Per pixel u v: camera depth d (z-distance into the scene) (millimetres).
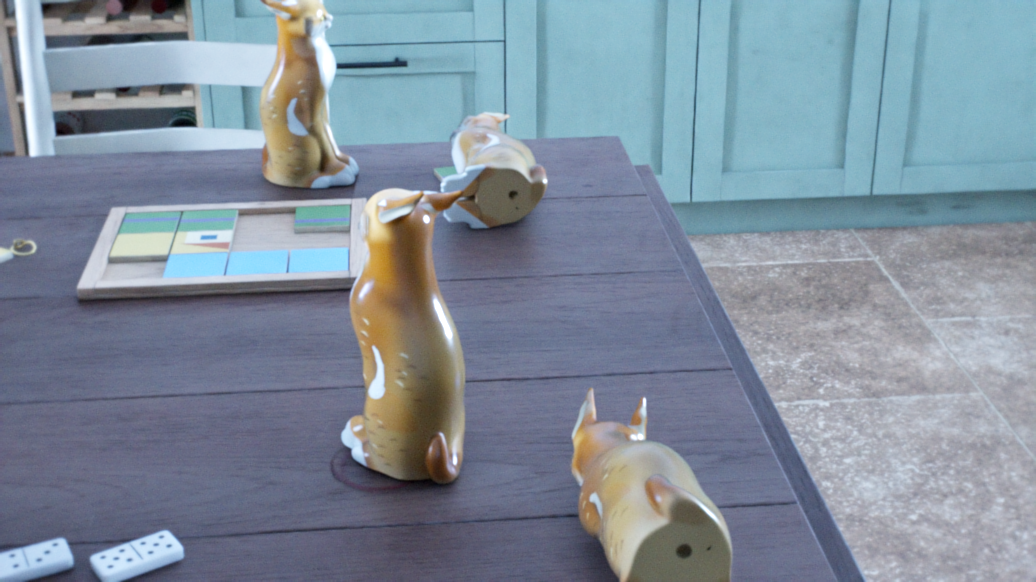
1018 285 3035
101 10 3255
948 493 2312
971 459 2405
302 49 1368
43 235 1309
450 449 927
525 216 1346
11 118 3283
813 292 3008
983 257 3170
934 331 2844
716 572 753
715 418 1003
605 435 877
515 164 1301
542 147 1523
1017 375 2673
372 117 3057
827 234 3293
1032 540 2192
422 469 925
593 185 1420
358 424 957
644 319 1146
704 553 748
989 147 3216
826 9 3054
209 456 960
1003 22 3102
